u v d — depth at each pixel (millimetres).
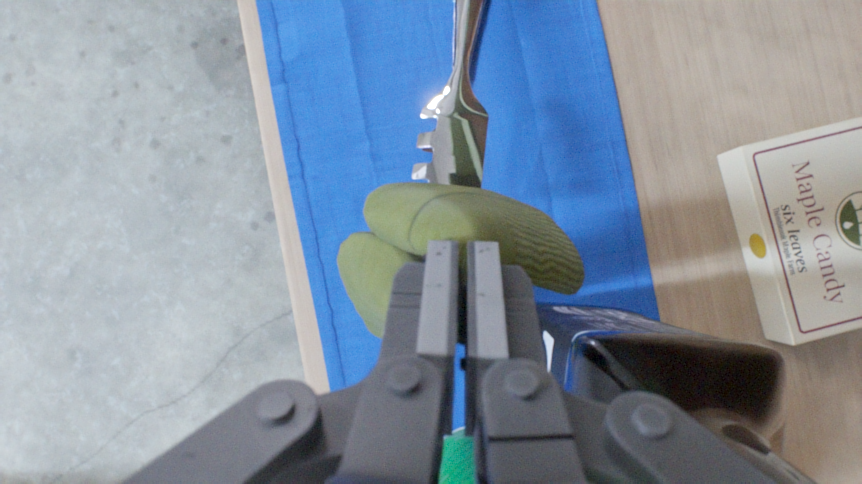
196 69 1280
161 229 1263
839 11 379
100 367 1247
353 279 214
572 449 72
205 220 1265
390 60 372
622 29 377
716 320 369
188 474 68
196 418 1245
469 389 92
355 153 368
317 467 76
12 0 1282
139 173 1268
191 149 1272
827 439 366
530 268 140
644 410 75
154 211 1264
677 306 369
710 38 377
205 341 1253
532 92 372
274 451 71
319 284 365
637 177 372
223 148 1273
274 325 1256
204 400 1247
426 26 372
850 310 340
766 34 378
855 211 343
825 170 344
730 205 371
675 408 78
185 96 1277
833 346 369
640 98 375
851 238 342
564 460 70
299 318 365
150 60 1280
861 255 342
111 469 1237
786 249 341
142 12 1284
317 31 372
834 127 345
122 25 1282
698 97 375
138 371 1248
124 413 1243
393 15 373
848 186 343
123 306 1254
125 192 1265
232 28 1285
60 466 1236
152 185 1267
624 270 368
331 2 373
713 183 373
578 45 375
